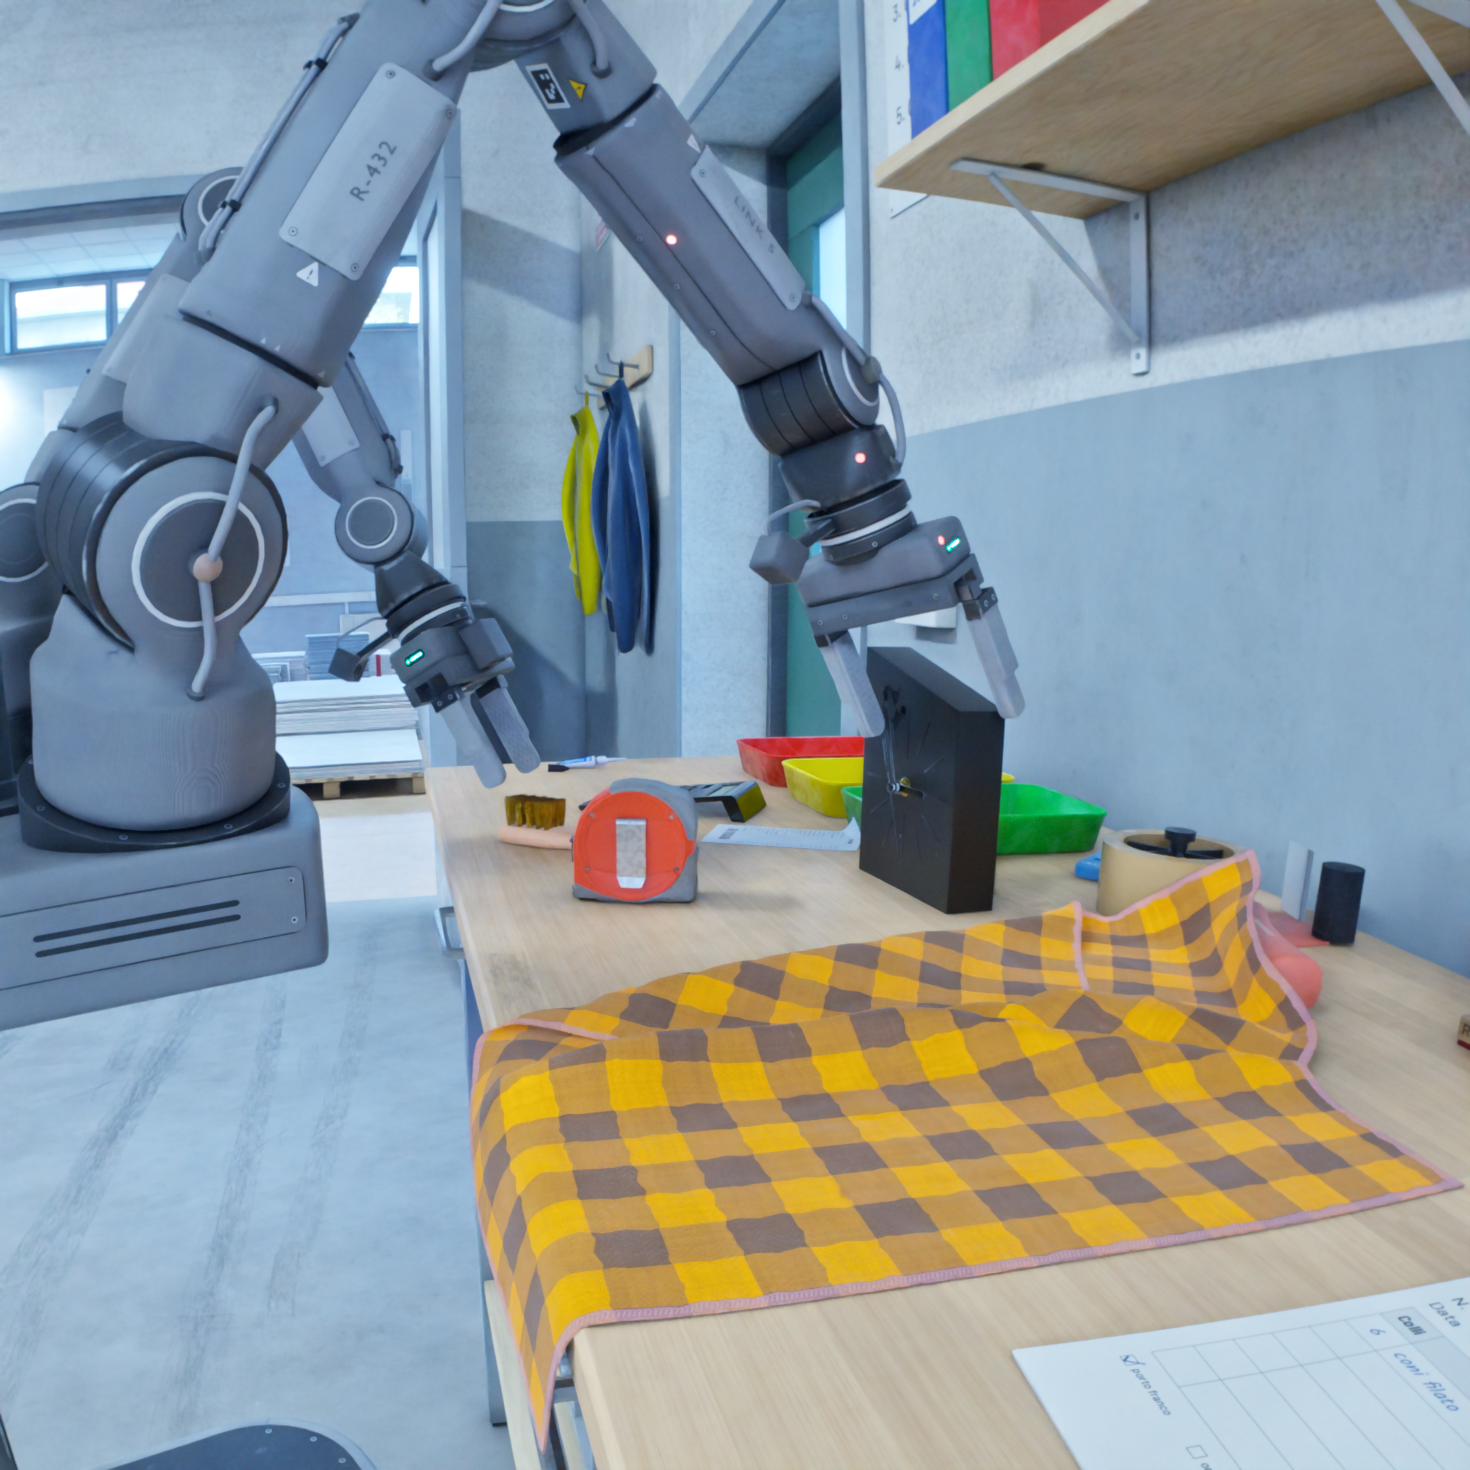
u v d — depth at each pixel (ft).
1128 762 3.408
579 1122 1.599
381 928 12.915
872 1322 1.161
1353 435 2.309
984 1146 1.509
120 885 1.935
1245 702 2.844
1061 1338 1.116
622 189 1.849
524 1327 1.351
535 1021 1.892
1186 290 2.790
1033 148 2.624
